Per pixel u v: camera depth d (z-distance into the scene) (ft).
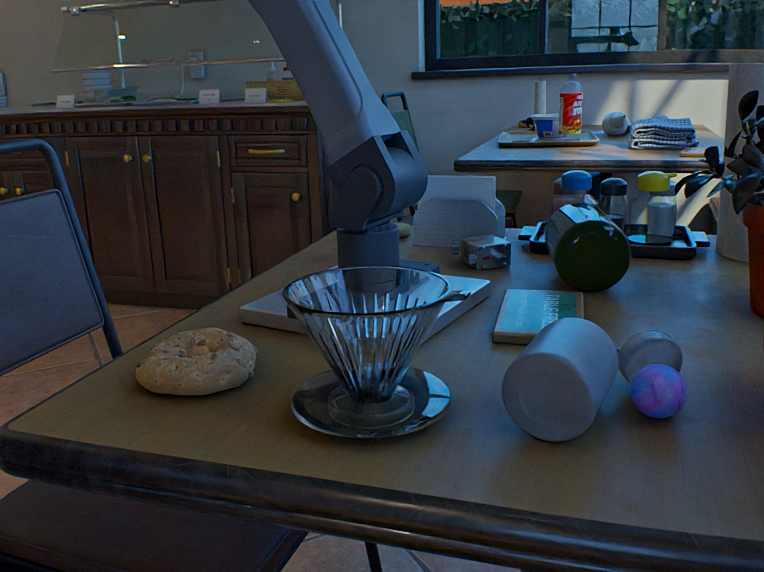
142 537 2.619
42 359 8.630
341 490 1.385
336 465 1.463
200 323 2.346
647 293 2.484
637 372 1.622
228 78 11.359
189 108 9.147
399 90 10.543
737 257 2.853
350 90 2.183
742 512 1.250
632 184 9.861
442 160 10.610
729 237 2.878
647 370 1.589
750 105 2.144
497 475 1.406
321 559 4.883
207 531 2.630
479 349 2.039
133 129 9.597
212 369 1.770
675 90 9.382
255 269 9.607
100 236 10.263
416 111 10.543
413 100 10.515
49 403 1.798
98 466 1.553
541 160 6.197
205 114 9.161
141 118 9.512
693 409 1.642
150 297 10.464
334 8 10.533
